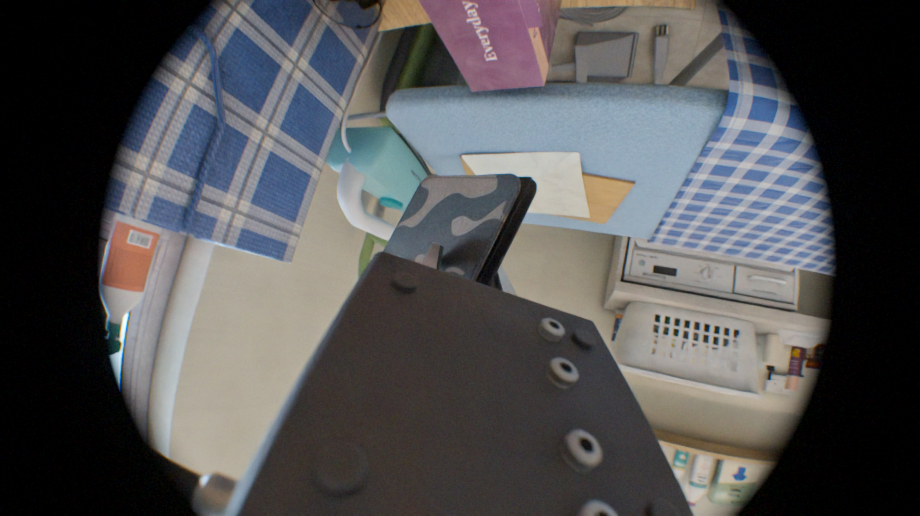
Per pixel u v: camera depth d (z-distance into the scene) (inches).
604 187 16.90
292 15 10.23
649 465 2.04
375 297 2.60
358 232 37.74
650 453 2.14
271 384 29.60
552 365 2.52
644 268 43.34
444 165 19.50
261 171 10.68
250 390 27.47
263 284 27.41
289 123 11.30
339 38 12.42
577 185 17.31
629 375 60.67
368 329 2.25
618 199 17.82
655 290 41.08
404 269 3.17
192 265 23.40
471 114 13.81
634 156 13.69
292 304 30.73
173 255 23.69
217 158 9.18
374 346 2.13
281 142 11.17
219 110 8.68
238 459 26.72
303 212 12.72
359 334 2.18
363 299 2.52
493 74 10.45
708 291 39.90
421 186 8.16
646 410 58.16
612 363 3.05
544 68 10.13
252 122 9.98
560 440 1.99
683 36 38.04
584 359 2.94
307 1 10.59
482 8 7.99
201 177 8.66
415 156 20.21
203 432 23.39
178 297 23.26
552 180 17.55
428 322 2.57
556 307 68.38
